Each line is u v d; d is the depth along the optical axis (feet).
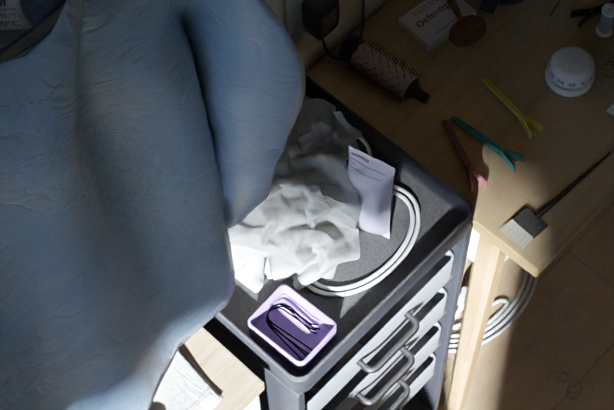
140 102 3.482
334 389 5.895
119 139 3.613
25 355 3.679
